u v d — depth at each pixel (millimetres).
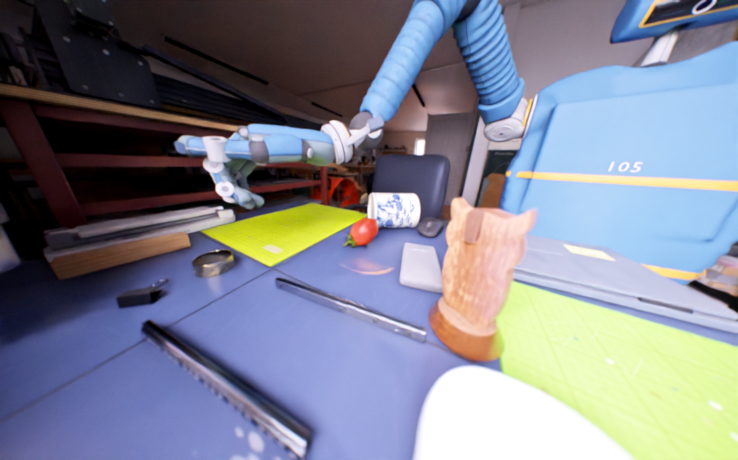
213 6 1775
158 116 526
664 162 424
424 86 3401
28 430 122
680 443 125
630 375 165
